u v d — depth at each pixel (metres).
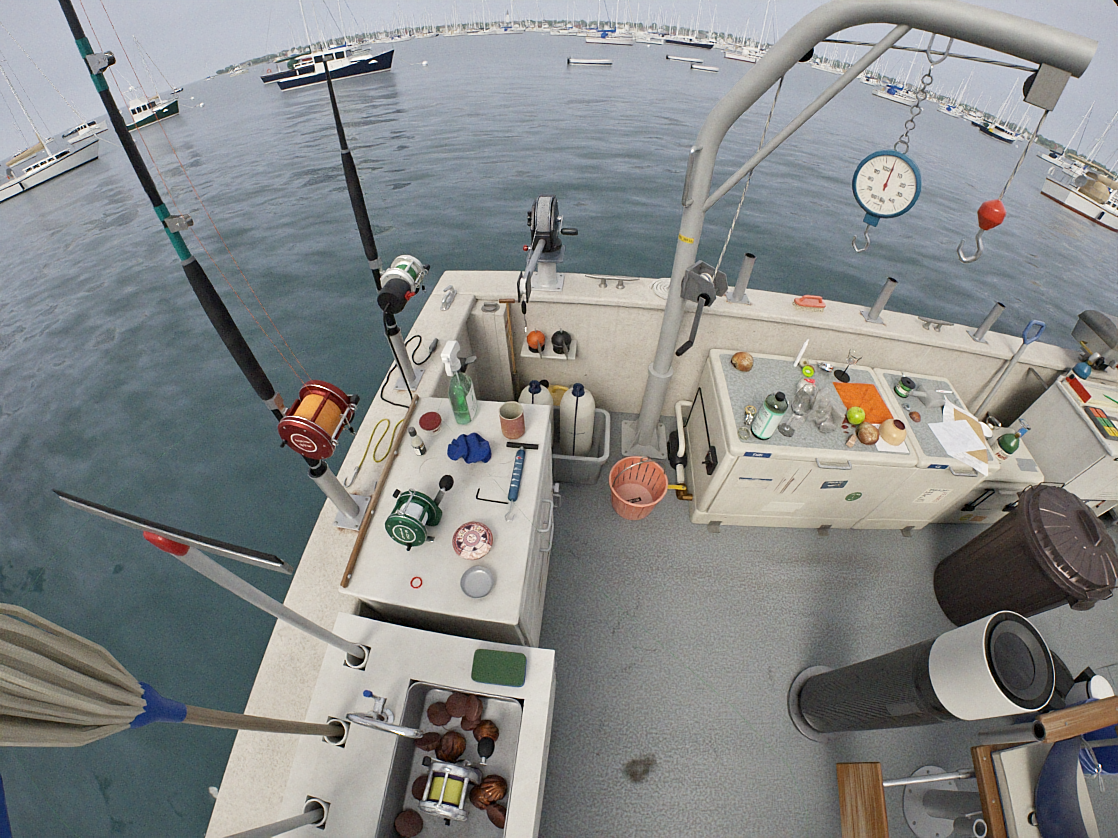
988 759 0.745
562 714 1.393
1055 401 1.418
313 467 0.913
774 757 1.221
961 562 1.430
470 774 0.680
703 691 1.417
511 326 1.977
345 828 0.568
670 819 1.121
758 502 1.696
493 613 0.876
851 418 1.452
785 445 1.428
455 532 0.973
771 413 1.337
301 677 0.821
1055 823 0.539
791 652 1.478
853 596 1.601
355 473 1.199
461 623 0.995
